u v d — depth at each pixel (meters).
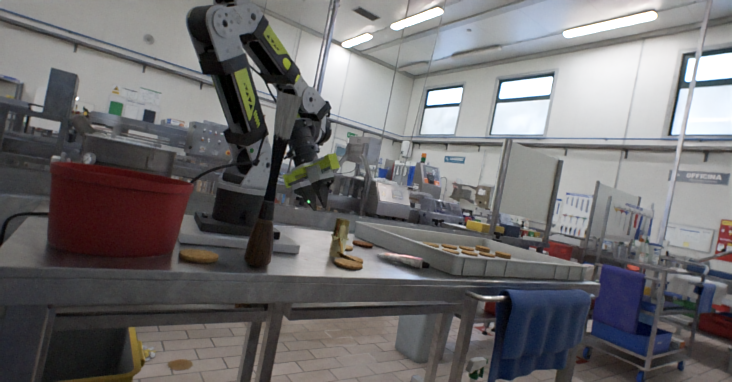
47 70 7.651
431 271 0.826
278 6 9.591
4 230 0.609
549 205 3.070
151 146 2.111
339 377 2.125
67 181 0.467
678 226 6.578
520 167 2.790
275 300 0.561
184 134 5.050
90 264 0.442
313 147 0.853
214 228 0.678
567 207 8.144
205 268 0.516
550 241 3.601
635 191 7.189
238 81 0.672
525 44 8.952
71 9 7.760
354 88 11.721
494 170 9.821
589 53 8.311
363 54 11.690
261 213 0.580
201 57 0.662
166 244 0.537
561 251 3.462
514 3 7.270
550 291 0.922
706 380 3.338
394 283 0.689
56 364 1.083
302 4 9.209
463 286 0.800
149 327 2.263
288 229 1.019
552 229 8.353
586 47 8.314
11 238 0.481
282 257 0.675
